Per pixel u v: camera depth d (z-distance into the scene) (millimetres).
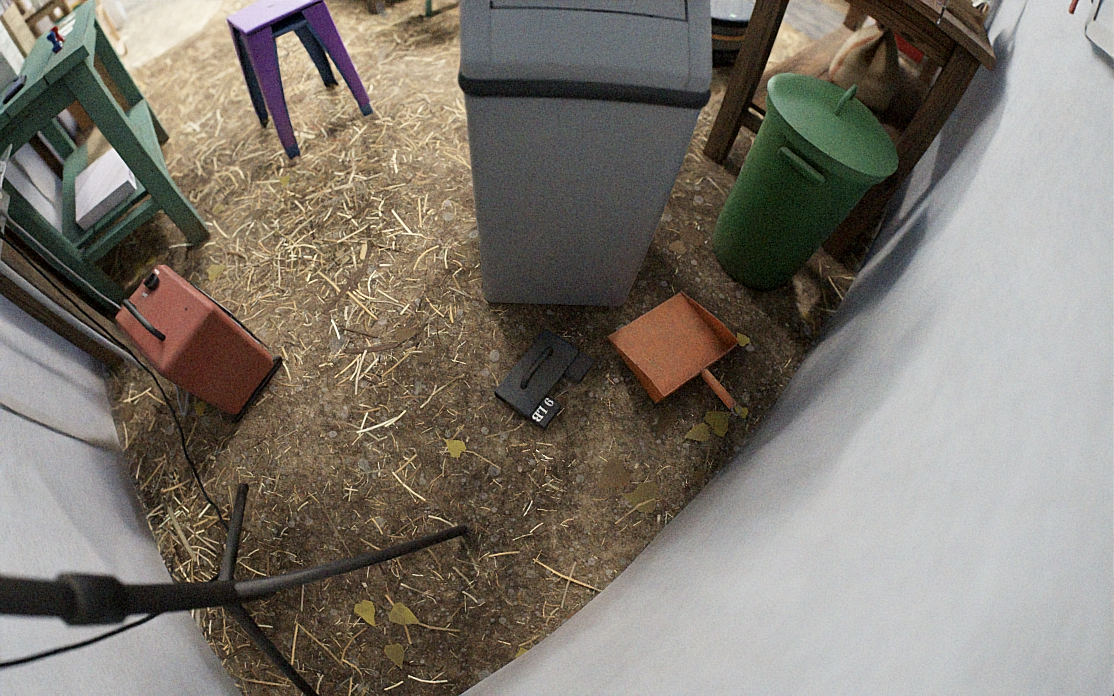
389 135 1446
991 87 449
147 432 992
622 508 843
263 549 845
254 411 1006
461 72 555
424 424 967
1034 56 230
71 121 1791
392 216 1261
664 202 722
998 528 106
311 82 1690
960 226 416
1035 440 109
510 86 545
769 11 795
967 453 177
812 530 324
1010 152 297
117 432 995
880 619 152
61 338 935
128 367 1092
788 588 279
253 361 938
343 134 1475
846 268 1065
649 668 344
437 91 1555
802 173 679
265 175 1413
